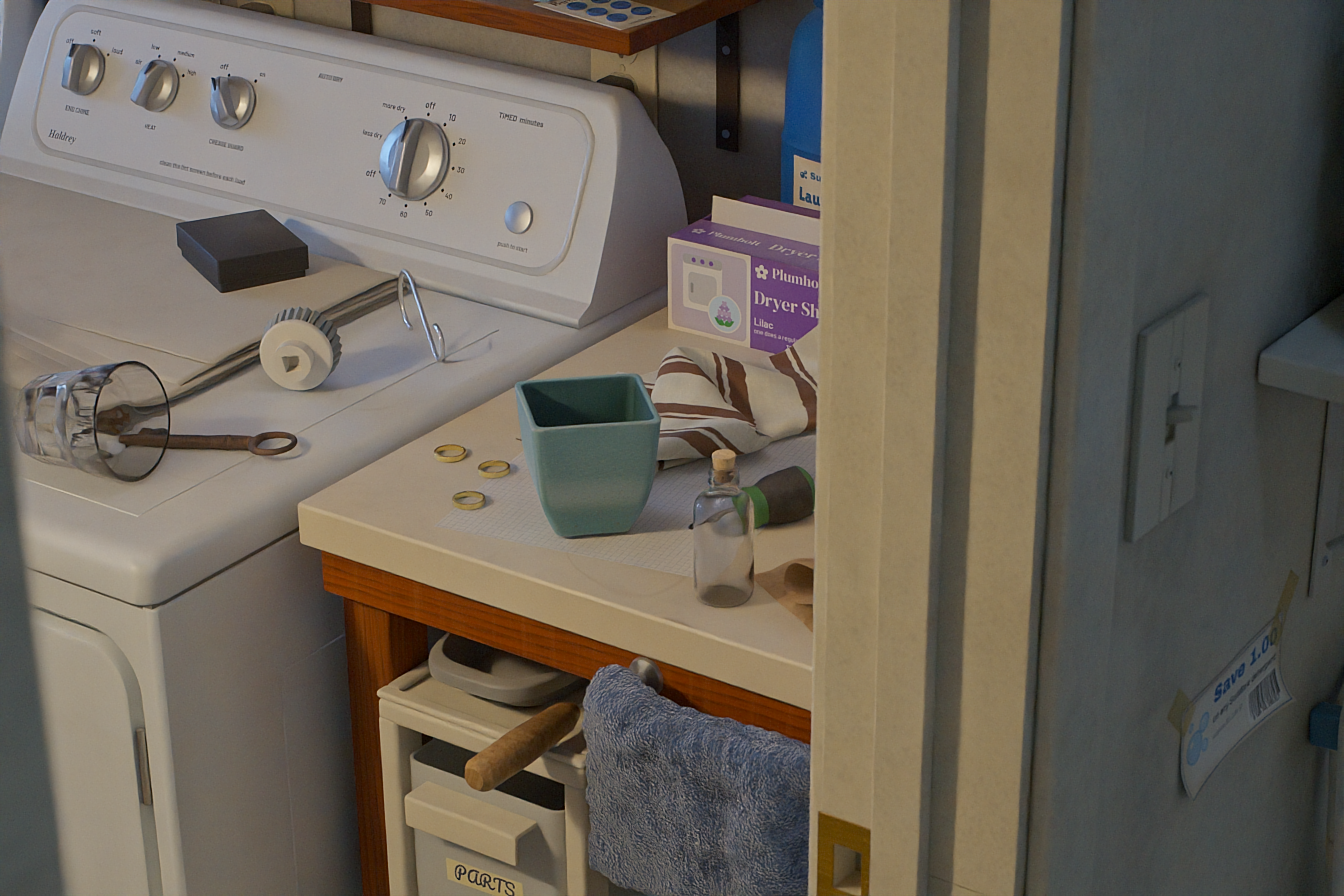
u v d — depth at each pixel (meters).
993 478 1.510
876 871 1.651
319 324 2.305
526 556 2.097
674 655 2.028
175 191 2.652
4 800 0.450
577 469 2.075
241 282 2.466
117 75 2.683
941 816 1.623
